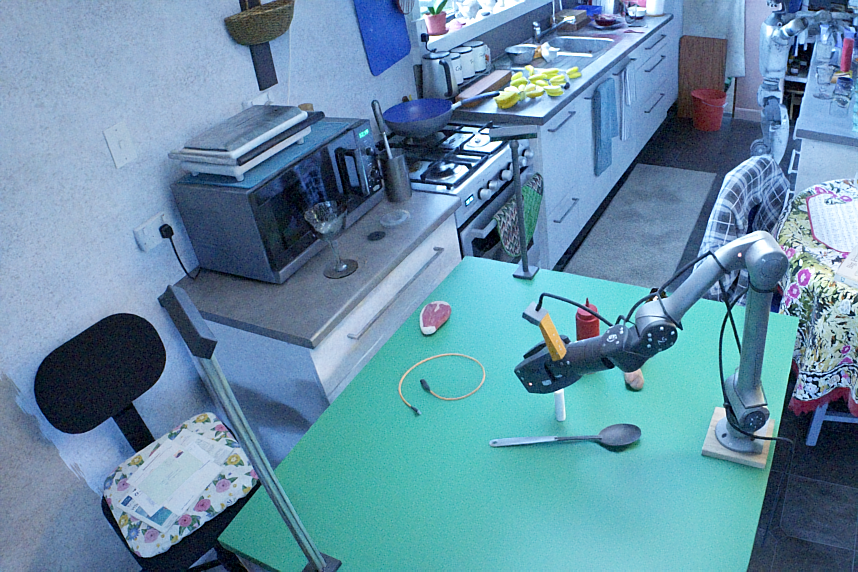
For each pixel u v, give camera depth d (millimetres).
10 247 1214
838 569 1959
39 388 1279
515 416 1469
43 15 1149
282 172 1592
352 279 1701
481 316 1762
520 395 1521
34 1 1121
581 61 3159
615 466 1350
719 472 1328
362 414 1481
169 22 1476
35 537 1374
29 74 1158
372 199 1964
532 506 1274
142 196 1555
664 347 1144
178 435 1578
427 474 1341
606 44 3527
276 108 1656
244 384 1786
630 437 1400
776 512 2149
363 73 2339
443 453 1386
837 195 2322
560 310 1774
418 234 1876
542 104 2630
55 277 1345
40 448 1370
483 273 1926
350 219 1886
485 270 1939
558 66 3096
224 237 1634
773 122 3348
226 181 1555
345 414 1481
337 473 1343
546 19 3361
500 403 1502
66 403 1343
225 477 1485
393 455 1382
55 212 1308
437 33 2706
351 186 1854
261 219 1537
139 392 1526
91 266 1443
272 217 1573
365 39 2272
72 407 1360
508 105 2576
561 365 1235
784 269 1074
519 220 1794
